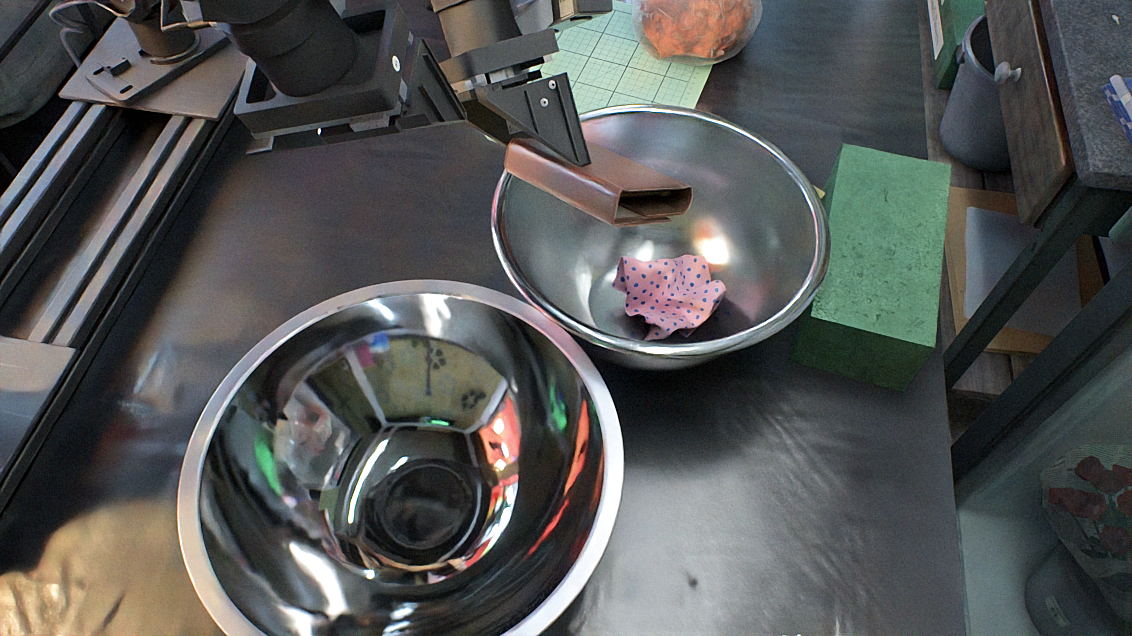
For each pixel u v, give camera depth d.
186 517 0.602
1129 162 1.042
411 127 0.500
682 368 0.714
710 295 0.795
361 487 0.724
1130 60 1.147
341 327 0.712
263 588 0.611
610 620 0.669
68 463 0.740
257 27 0.442
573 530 0.633
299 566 0.653
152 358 0.800
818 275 0.689
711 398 0.781
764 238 0.803
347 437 0.731
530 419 0.721
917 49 1.061
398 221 0.898
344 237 0.885
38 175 0.883
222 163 0.942
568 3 0.621
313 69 0.471
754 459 0.747
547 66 1.035
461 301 0.715
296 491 0.692
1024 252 1.240
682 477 0.737
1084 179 1.050
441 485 0.730
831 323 0.737
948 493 0.731
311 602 0.629
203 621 0.666
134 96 0.922
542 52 0.616
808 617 0.672
